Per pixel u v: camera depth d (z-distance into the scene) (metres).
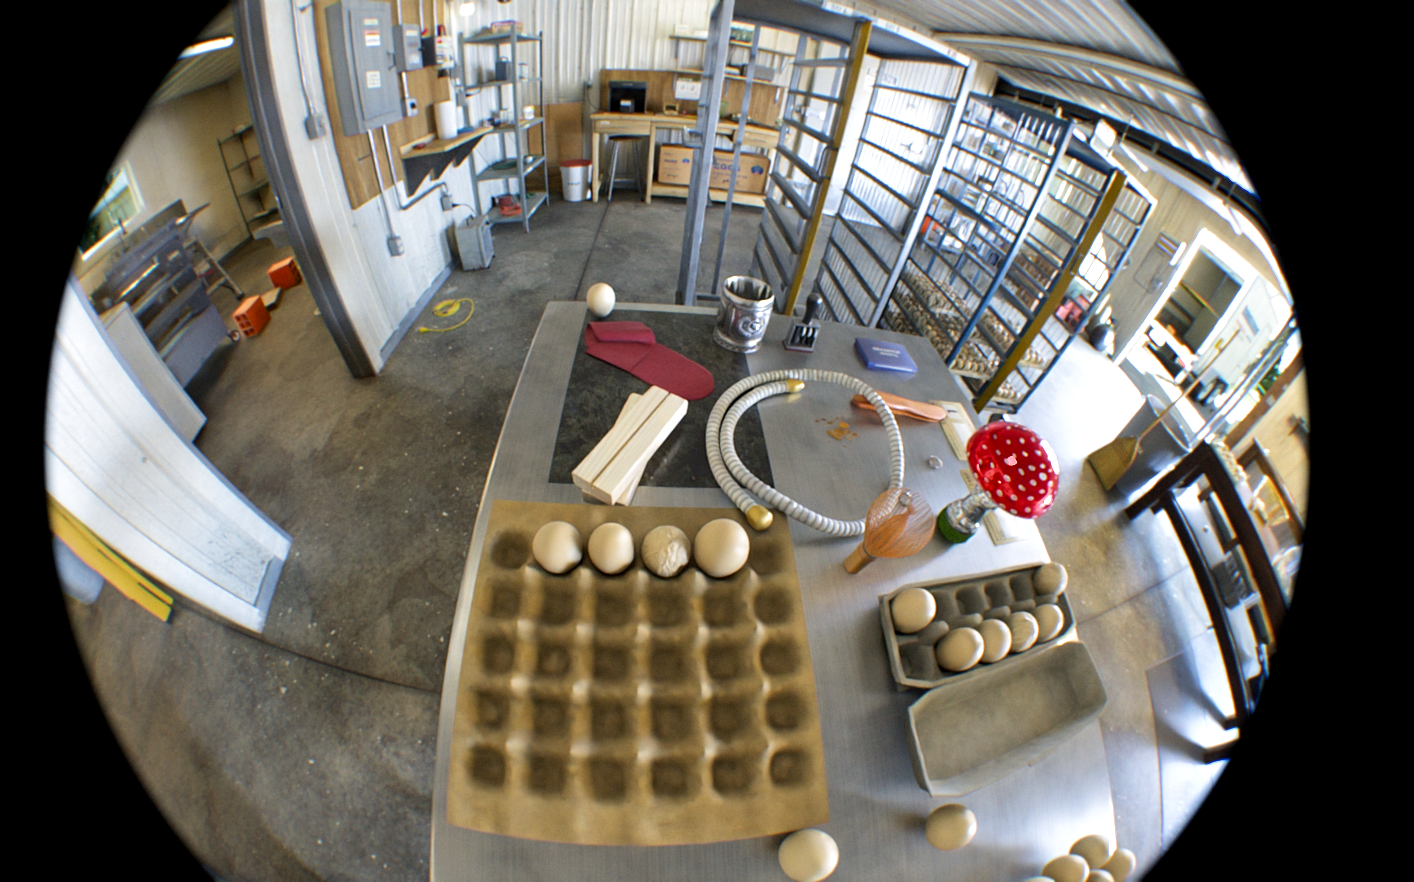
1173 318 4.245
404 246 1.777
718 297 1.975
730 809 0.225
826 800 0.228
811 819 0.220
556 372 0.531
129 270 0.737
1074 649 0.294
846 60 0.702
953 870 0.184
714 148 3.257
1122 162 2.228
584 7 2.202
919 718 0.281
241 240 2.985
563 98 2.928
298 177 0.873
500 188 2.976
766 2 0.698
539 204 2.987
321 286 1.237
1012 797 0.222
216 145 1.961
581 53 2.577
